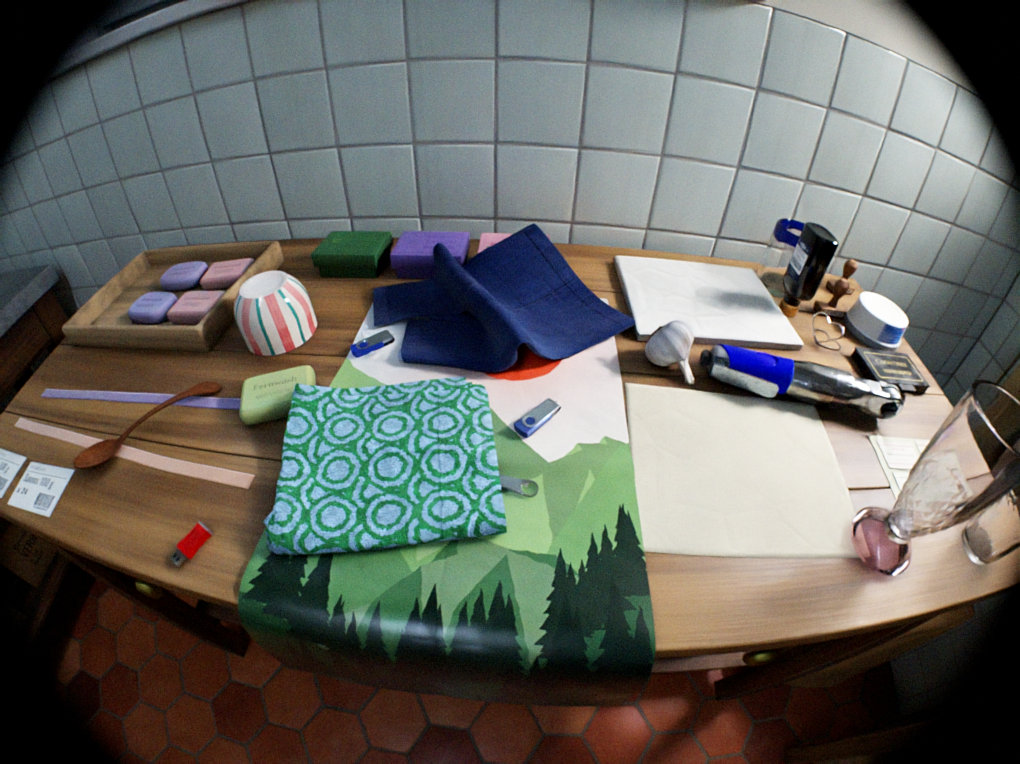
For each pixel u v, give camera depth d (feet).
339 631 0.945
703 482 1.266
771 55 1.564
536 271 1.929
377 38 1.684
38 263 2.599
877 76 1.487
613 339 1.751
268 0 1.507
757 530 1.140
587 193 2.199
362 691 3.040
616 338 1.761
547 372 1.606
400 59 1.761
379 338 1.681
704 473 1.289
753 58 1.593
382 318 1.787
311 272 2.128
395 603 0.984
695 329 1.754
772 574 1.041
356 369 1.603
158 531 1.081
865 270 2.288
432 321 1.796
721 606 0.989
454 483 1.202
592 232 2.358
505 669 0.939
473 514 1.112
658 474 1.290
